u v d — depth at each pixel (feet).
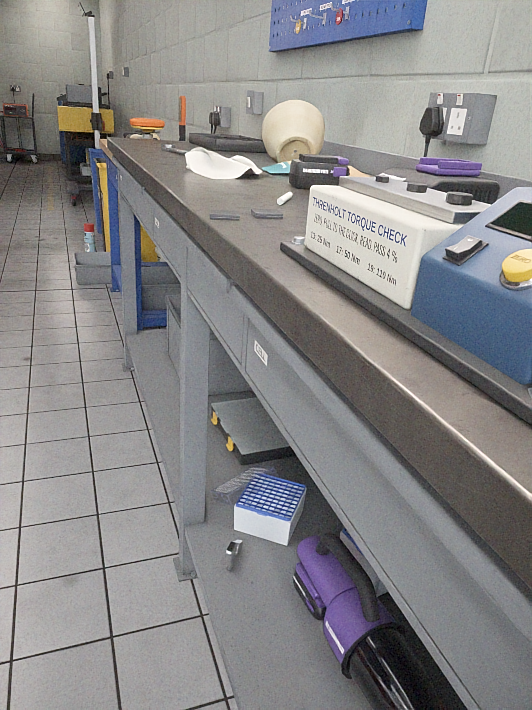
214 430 5.353
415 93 4.117
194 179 3.615
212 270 2.446
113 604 4.074
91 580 4.258
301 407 1.810
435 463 0.978
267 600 3.562
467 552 0.955
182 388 3.730
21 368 7.367
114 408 6.604
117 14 20.214
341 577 3.276
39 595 4.097
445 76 3.791
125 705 3.406
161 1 12.580
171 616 4.016
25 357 7.672
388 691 2.825
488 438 0.919
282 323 1.624
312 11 5.354
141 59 15.883
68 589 4.166
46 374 7.263
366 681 3.103
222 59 8.558
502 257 1.146
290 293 1.563
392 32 4.216
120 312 9.508
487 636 1.040
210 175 3.825
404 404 1.055
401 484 1.135
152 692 3.493
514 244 1.157
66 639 3.786
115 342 8.352
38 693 3.434
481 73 3.471
